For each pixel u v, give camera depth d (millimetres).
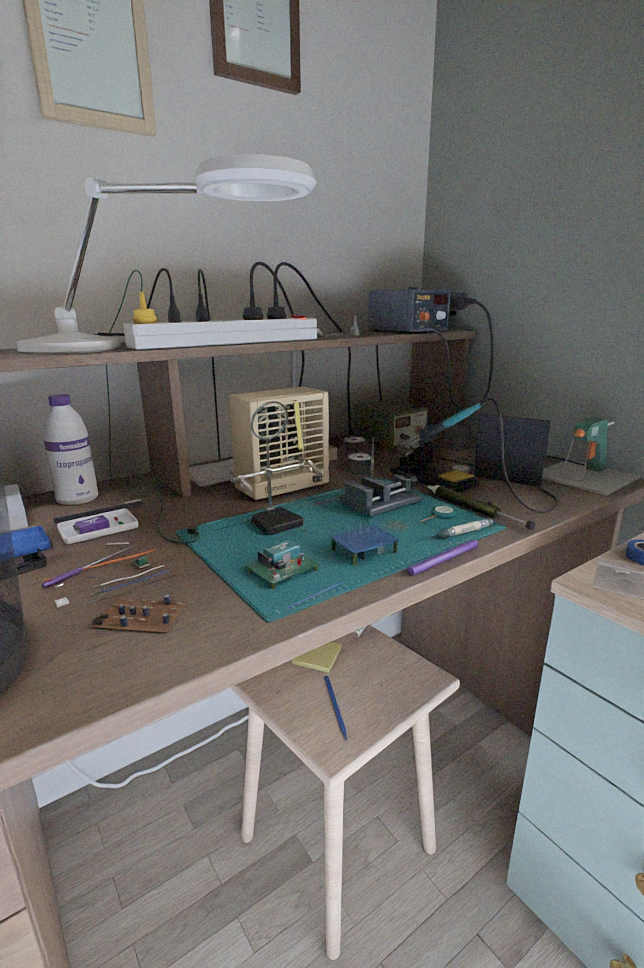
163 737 1336
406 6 1179
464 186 1261
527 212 1144
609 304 1042
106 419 1049
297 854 1085
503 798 1202
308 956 916
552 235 1108
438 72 1255
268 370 1233
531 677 1325
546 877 881
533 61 1067
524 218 1152
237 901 1001
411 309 1149
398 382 1487
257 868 1059
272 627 574
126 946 932
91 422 1034
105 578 679
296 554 702
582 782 780
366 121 1200
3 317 902
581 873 817
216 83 995
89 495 933
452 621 1525
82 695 478
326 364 1325
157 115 953
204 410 1167
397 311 1189
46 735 434
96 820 1159
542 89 1064
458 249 1312
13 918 481
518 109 1113
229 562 714
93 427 1039
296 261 1196
